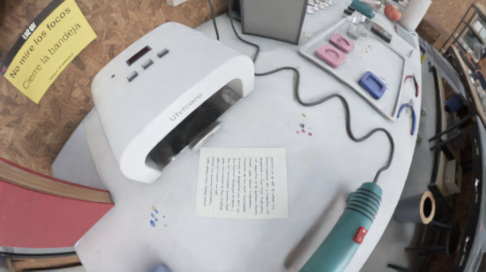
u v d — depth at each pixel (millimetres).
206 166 226
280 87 279
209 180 218
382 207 190
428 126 1223
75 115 250
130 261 165
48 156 211
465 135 853
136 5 218
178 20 325
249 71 220
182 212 201
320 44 331
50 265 232
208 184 216
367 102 267
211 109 253
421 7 307
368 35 371
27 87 105
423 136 1175
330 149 232
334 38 326
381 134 240
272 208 202
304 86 280
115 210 197
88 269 142
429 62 1706
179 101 156
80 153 235
